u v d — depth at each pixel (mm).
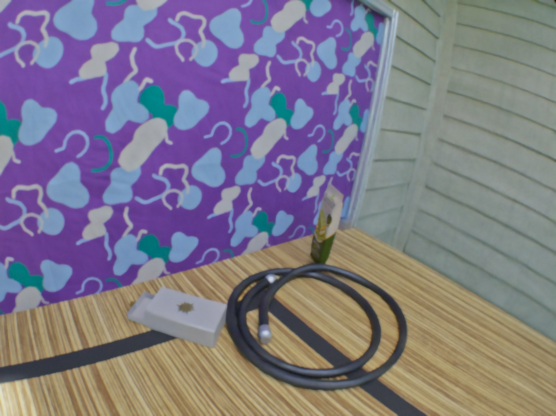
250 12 480
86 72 355
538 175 910
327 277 665
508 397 367
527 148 937
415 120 1184
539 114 852
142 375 378
